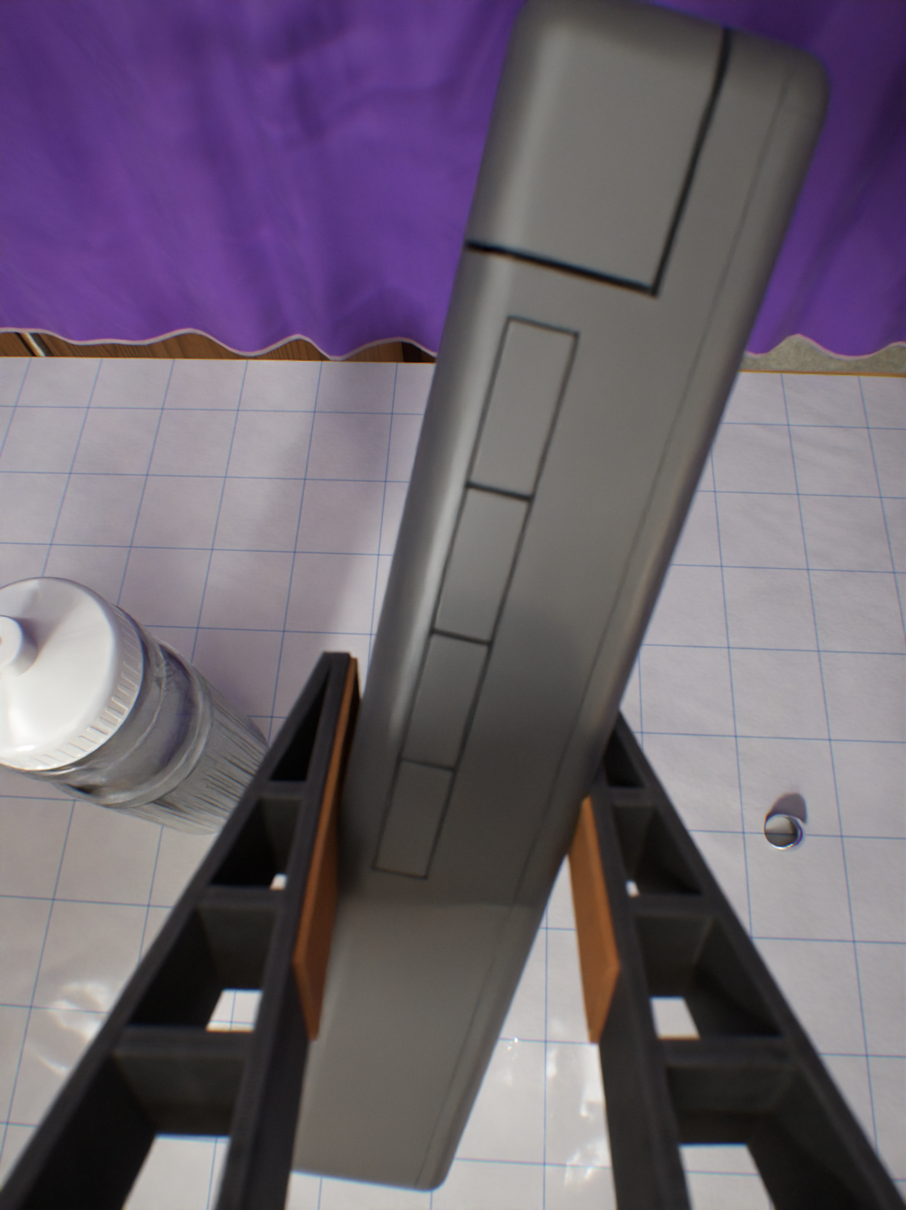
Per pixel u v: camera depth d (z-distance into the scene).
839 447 0.517
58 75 0.390
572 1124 0.377
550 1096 0.382
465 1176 0.370
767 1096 0.068
